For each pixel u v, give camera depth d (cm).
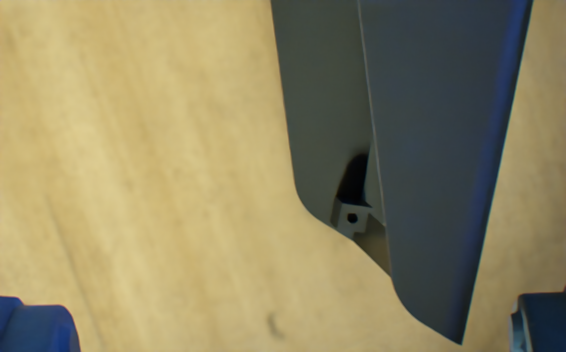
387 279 34.9
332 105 33.8
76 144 33.4
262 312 34.5
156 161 33.7
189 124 33.7
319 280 34.6
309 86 33.7
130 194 33.7
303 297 34.6
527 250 35.2
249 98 33.8
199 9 33.4
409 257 26.2
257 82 33.8
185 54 33.5
